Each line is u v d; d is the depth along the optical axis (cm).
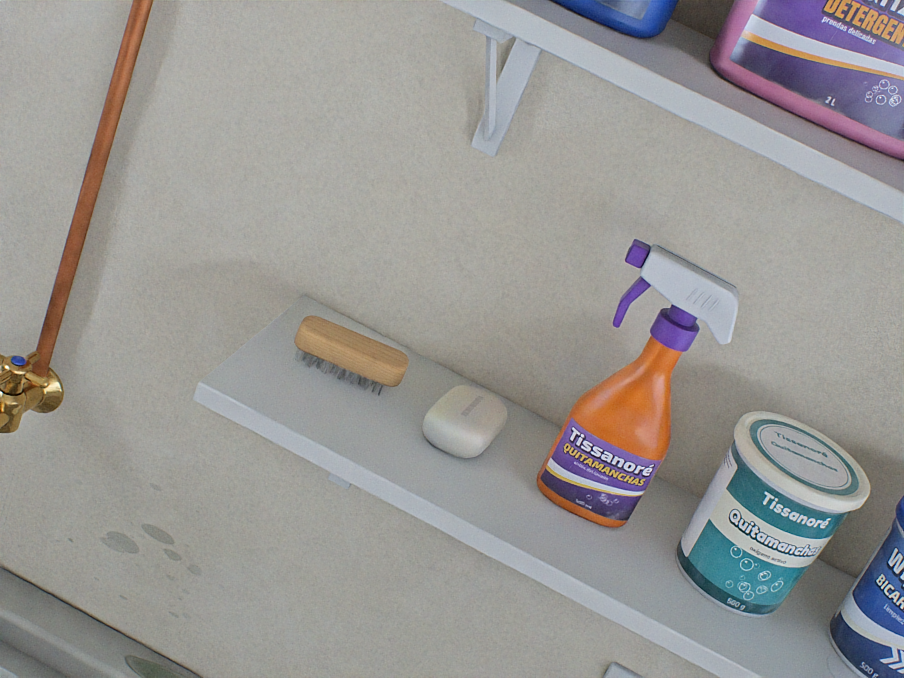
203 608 132.3
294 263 114.5
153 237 117.6
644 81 79.0
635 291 94.2
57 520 133.5
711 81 83.1
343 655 129.4
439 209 108.7
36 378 119.4
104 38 111.6
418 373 110.9
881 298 101.0
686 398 108.7
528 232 107.2
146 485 128.5
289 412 97.7
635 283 94.4
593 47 79.1
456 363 113.7
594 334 108.9
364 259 112.4
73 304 122.9
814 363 104.5
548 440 109.7
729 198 101.5
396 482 95.3
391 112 106.7
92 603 136.3
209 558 129.6
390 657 127.8
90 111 114.7
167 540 130.3
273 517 125.5
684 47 89.5
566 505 100.6
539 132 103.8
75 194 118.3
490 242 108.5
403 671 128.0
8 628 132.5
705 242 103.3
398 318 113.6
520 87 101.5
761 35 82.8
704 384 107.8
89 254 120.3
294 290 115.5
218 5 107.6
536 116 103.4
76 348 124.7
